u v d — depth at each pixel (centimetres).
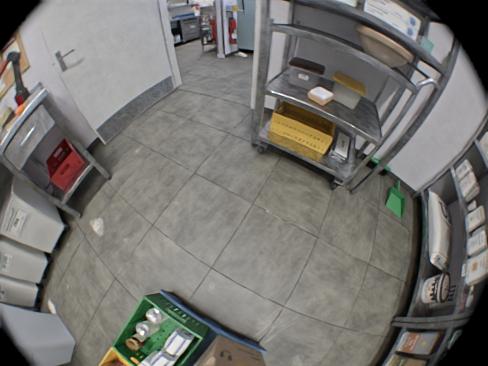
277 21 67.3
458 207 45.1
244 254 85.5
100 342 49.8
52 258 73.8
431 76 27.8
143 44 100.1
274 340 60.6
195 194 103.6
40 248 56.8
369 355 41.0
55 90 62.3
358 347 48.0
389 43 22.6
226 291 75.8
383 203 96.5
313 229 90.8
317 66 64.5
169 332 53.4
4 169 36.6
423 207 75.1
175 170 113.0
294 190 103.8
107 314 62.7
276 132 101.0
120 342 41.0
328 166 88.7
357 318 59.9
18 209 37.3
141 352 44.4
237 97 157.9
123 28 71.3
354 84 57.3
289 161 115.2
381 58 32.2
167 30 110.7
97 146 132.2
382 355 36.3
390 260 74.8
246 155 118.1
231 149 121.1
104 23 53.3
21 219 40.0
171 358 37.1
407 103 32.6
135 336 45.0
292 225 92.6
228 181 107.8
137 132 136.6
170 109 151.4
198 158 117.6
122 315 64.3
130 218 95.6
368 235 85.9
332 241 86.4
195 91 168.0
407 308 51.4
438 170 61.9
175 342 39.3
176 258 84.3
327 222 92.4
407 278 64.5
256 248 86.9
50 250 66.6
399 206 93.8
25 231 43.5
